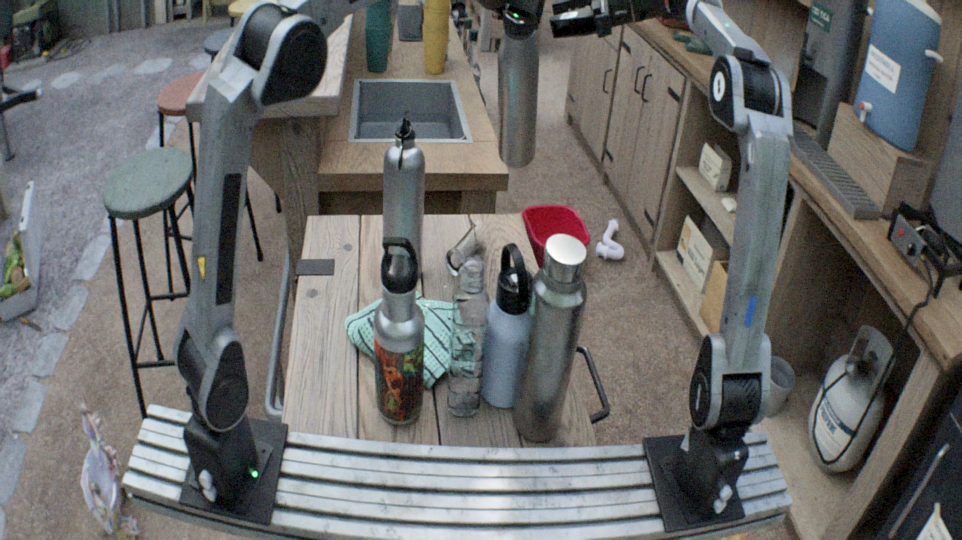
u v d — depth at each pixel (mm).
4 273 1819
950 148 1296
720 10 656
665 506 616
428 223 1105
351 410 741
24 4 4450
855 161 1531
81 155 2965
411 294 658
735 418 563
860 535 1557
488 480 637
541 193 3191
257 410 1816
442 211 1381
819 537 1472
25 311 1829
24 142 3033
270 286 2318
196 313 489
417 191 888
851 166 1553
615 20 780
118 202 1283
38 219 2053
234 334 492
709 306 2263
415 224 912
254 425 633
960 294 1136
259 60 453
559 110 4167
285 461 611
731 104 538
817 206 1522
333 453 642
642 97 2685
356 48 1816
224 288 481
